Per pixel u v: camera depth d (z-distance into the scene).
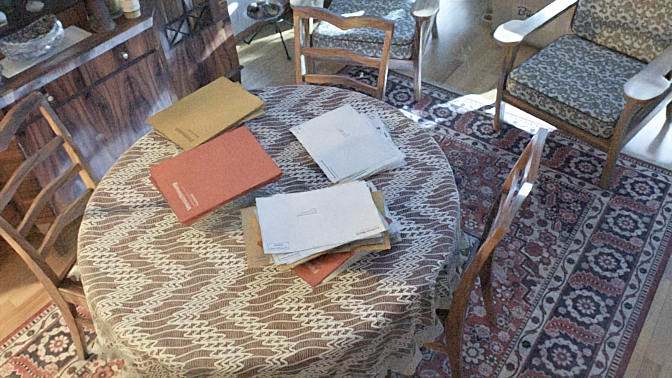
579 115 2.864
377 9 3.688
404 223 1.846
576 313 2.462
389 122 2.227
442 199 1.915
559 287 2.562
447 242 1.785
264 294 1.665
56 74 2.441
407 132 2.177
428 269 1.708
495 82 3.742
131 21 2.695
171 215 1.909
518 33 3.063
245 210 1.816
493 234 1.565
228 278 1.713
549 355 2.325
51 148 2.104
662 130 3.332
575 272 2.618
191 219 1.745
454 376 2.110
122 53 2.674
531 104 3.058
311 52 2.534
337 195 1.778
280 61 4.019
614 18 3.174
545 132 1.814
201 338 1.567
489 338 2.390
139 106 2.854
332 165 2.025
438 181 1.979
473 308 2.498
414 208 1.892
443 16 4.404
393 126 2.211
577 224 2.826
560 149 3.234
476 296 2.542
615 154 2.850
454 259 1.860
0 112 2.311
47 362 2.381
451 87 3.715
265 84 3.818
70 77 2.506
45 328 2.501
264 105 2.233
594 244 2.732
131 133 2.868
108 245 1.821
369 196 1.766
